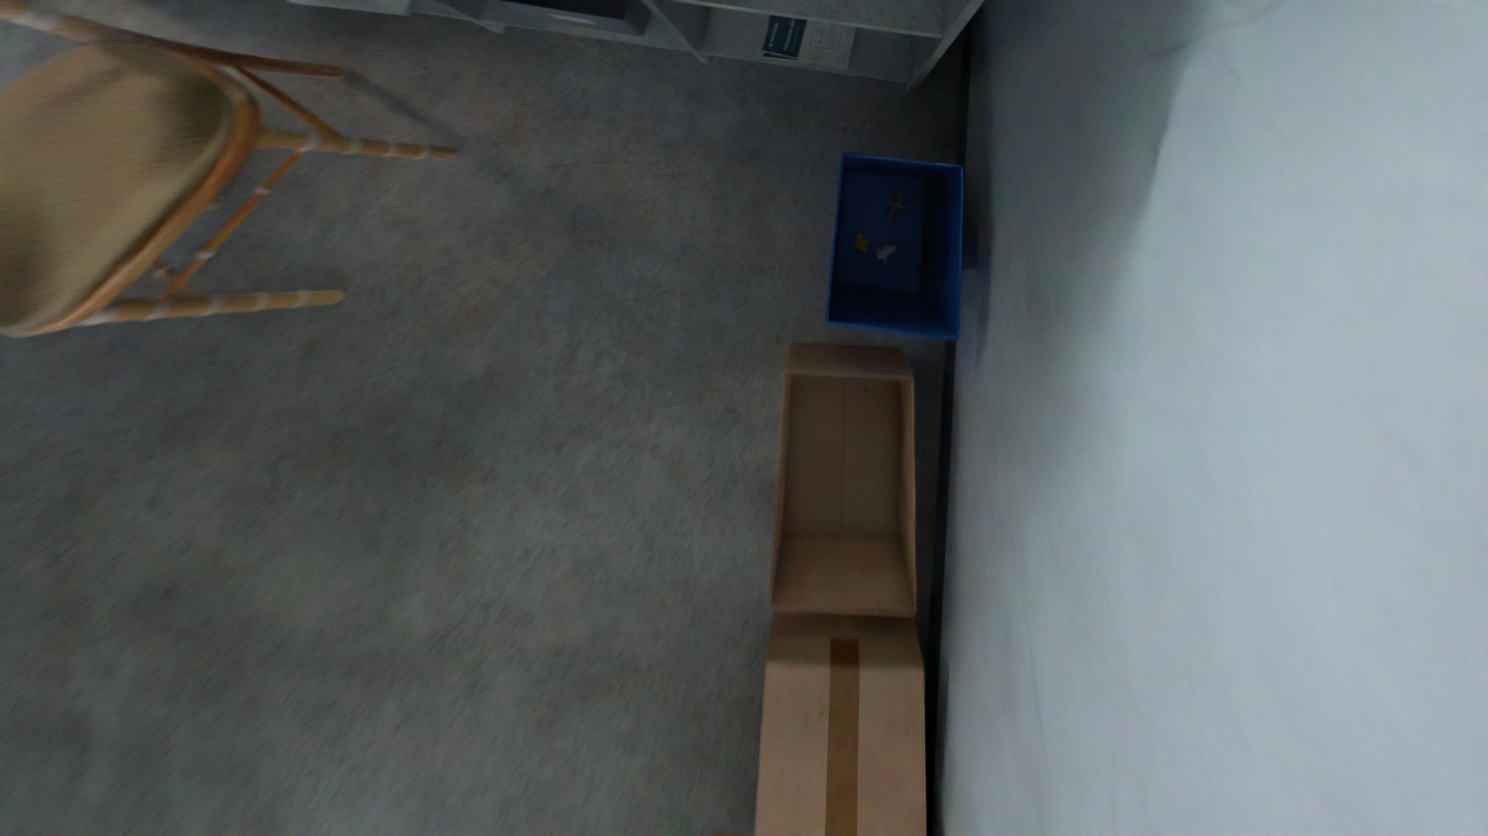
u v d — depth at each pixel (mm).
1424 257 250
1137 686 403
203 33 1365
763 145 1278
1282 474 307
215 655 945
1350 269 284
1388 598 245
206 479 1035
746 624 967
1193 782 340
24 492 1025
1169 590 384
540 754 905
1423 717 226
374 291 1156
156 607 967
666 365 1112
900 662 817
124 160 783
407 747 906
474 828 873
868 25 889
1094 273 551
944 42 900
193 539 1002
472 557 997
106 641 950
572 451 1057
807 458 1054
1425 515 236
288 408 1078
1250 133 367
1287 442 307
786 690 795
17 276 730
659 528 1015
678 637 960
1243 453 336
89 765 894
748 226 1212
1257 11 376
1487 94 234
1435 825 218
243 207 899
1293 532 296
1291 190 327
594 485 1038
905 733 780
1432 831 218
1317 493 285
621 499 1031
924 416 1085
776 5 899
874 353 1076
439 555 998
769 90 1327
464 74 1333
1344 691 259
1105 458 486
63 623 958
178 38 1359
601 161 1260
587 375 1104
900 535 1003
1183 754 351
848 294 1083
